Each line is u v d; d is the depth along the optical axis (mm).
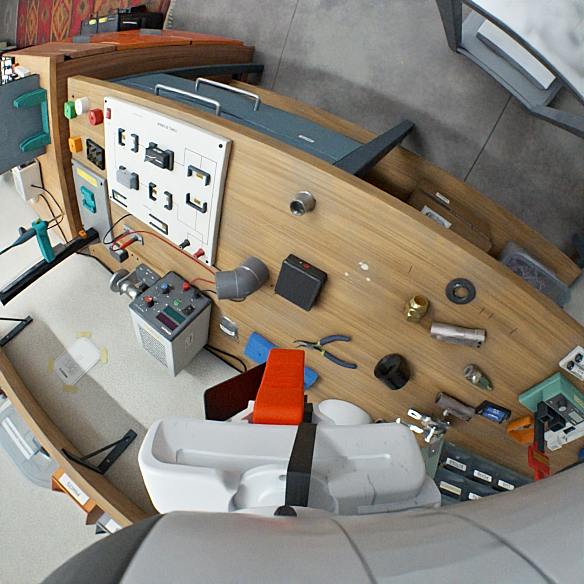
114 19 960
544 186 929
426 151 1106
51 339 718
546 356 383
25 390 525
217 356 858
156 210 597
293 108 1056
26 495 403
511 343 406
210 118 448
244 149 440
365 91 1074
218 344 821
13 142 533
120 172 561
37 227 583
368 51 968
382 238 422
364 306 506
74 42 648
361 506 152
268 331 671
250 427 209
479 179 1061
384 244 425
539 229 1027
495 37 575
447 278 406
